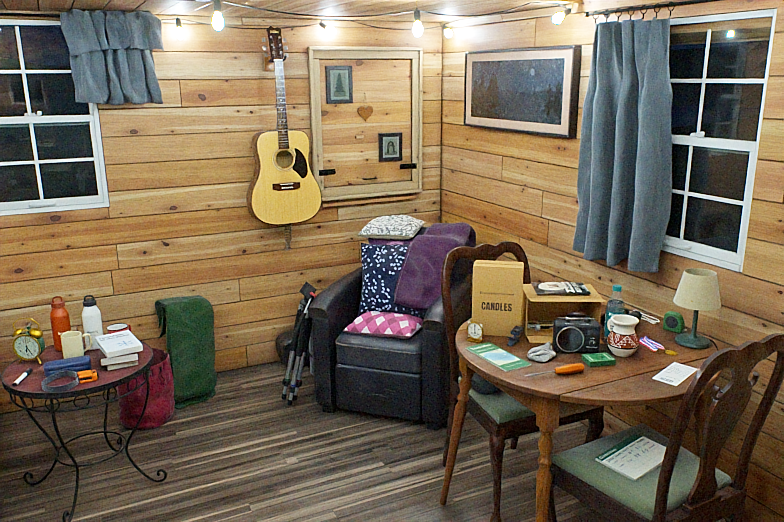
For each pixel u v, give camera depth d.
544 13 3.289
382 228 3.653
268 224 3.964
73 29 3.175
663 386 2.143
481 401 2.648
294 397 3.675
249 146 3.812
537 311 2.706
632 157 2.833
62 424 3.462
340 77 3.936
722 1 2.442
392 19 3.896
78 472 2.778
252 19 3.663
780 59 2.277
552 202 3.419
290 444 3.250
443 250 3.490
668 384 2.156
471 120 3.922
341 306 3.508
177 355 3.572
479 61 3.779
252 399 3.703
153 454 3.179
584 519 2.690
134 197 3.612
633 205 2.906
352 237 4.217
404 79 4.126
